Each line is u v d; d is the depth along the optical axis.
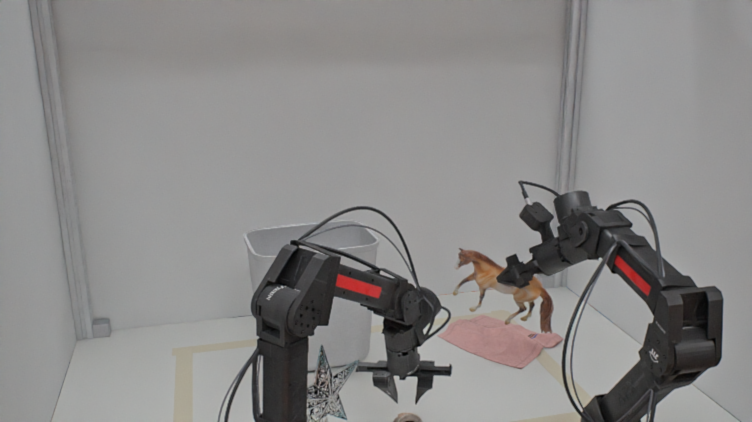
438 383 1.630
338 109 1.878
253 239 1.726
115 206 1.811
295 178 1.903
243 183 1.873
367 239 1.723
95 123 1.745
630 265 1.067
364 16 1.827
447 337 1.841
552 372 1.672
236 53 1.777
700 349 0.980
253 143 1.850
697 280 1.574
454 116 1.961
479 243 2.089
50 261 1.615
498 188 2.054
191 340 1.841
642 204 1.091
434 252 2.062
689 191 1.577
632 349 1.777
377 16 1.835
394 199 1.987
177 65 1.752
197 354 1.769
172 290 1.908
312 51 1.820
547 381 1.634
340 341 1.668
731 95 1.430
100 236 1.823
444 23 1.881
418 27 1.868
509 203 2.076
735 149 1.431
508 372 1.674
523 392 1.590
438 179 2.001
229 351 1.783
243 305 1.968
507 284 1.342
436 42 1.891
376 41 1.852
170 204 1.843
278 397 1.026
